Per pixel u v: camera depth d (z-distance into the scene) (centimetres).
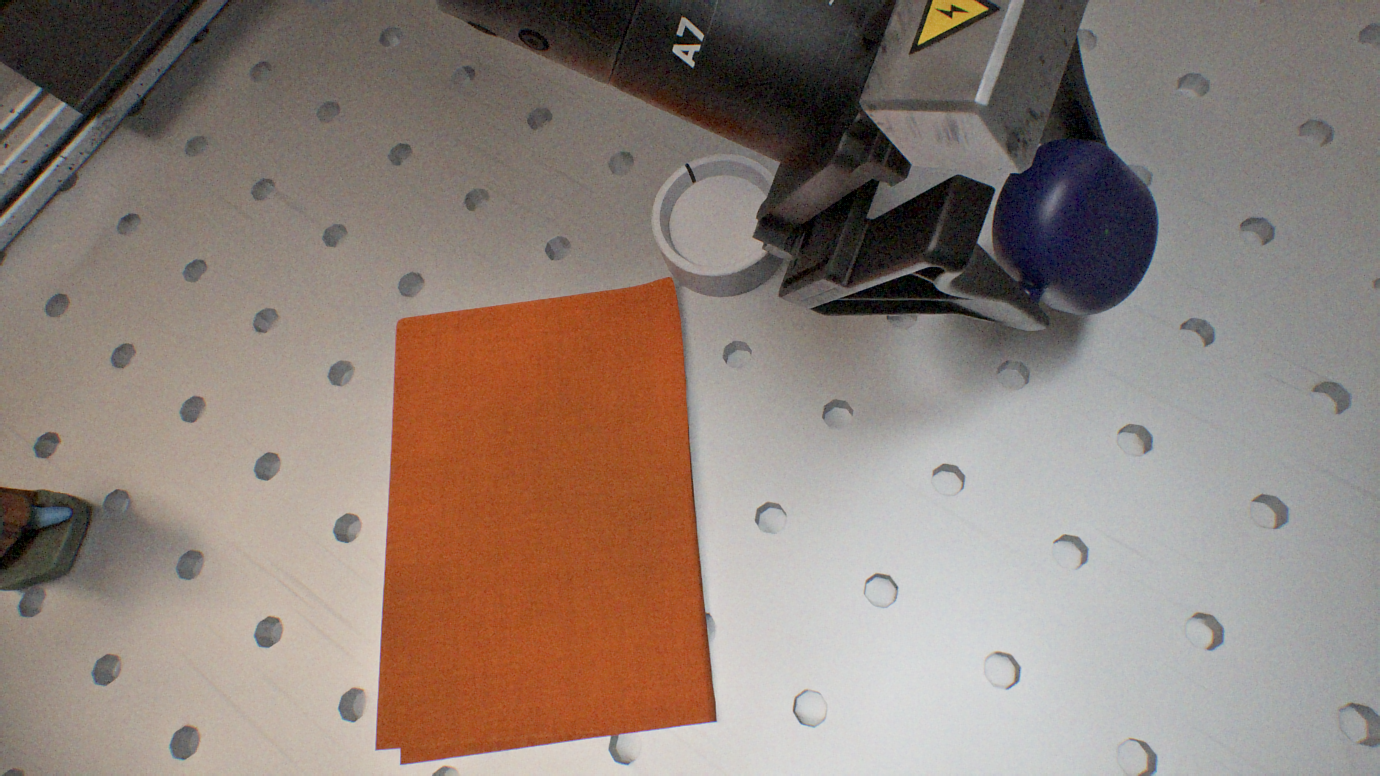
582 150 46.9
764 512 40.7
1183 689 34.9
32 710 42.0
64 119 49.7
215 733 40.3
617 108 47.4
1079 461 38.1
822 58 24.1
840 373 40.9
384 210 47.7
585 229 45.4
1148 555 36.6
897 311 31.8
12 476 46.1
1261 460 37.0
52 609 43.5
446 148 48.3
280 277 47.3
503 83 49.0
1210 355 38.7
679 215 43.1
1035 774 34.8
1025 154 17.8
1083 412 38.7
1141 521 37.0
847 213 27.0
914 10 17.8
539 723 38.0
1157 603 36.0
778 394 41.1
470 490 41.8
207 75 52.4
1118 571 36.6
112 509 45.3
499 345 43.9
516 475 41.6
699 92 25.0
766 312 42.4
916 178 43.4
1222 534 36.4
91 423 46.3
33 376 47.8
